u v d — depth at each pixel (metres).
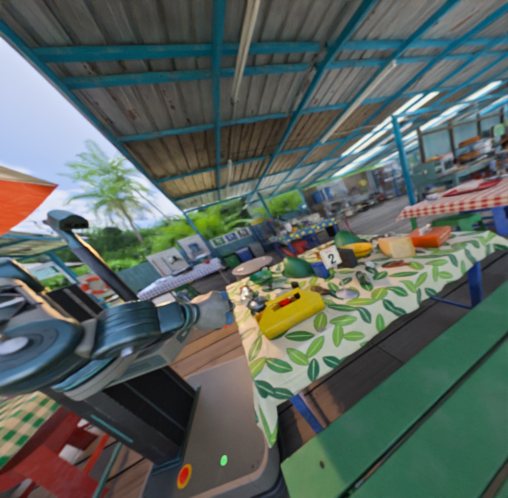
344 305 0.471
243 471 0.450
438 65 2.149
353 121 2.799
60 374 0.153
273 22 1.058
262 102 1.700
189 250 4.002
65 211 0.516
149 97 1.260
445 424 0.328
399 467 0.297
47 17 0.742
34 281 0.231
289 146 2.840
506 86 3.836
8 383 0.116
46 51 0.833
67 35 0.818
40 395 0.563
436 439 0.313
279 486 0.467
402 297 0.471
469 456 0.284
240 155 2.558
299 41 1.243
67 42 0.843
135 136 1.522
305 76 1.575
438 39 1.696
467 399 0.350
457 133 3.699
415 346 0.782
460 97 3.378
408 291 0.477
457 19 1.520
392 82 2.146
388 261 0.636
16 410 0.514
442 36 1.680
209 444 0.537
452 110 4.110
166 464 0.516
